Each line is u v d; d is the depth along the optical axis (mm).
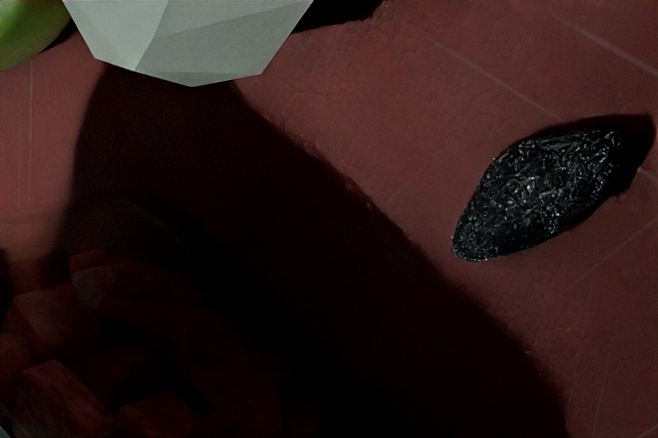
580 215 249
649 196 239
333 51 277
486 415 274
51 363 283
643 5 231
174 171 316
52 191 347
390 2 265
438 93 263
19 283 295
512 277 262
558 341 259
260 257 305
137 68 253
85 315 294
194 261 319
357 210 283
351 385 296
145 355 287
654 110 234
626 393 252
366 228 283
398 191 275
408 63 266
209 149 307
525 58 248
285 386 299
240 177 303
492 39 252
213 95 302
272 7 244
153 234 326
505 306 265
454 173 265
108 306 302
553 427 264
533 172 240
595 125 242
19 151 352
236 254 309
